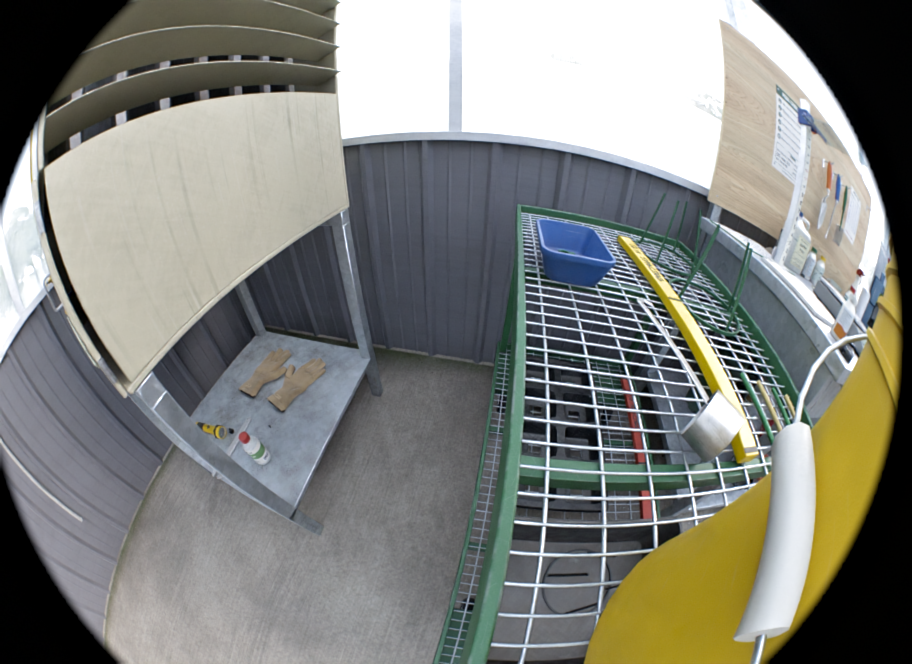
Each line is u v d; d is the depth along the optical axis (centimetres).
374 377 113.2
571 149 68.7
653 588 8.5
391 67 64.7
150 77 9.5
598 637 9.1
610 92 55.3
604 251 42.3
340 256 78.8
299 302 141.0
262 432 79.2
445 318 126.4
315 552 70.1
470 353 136.8
